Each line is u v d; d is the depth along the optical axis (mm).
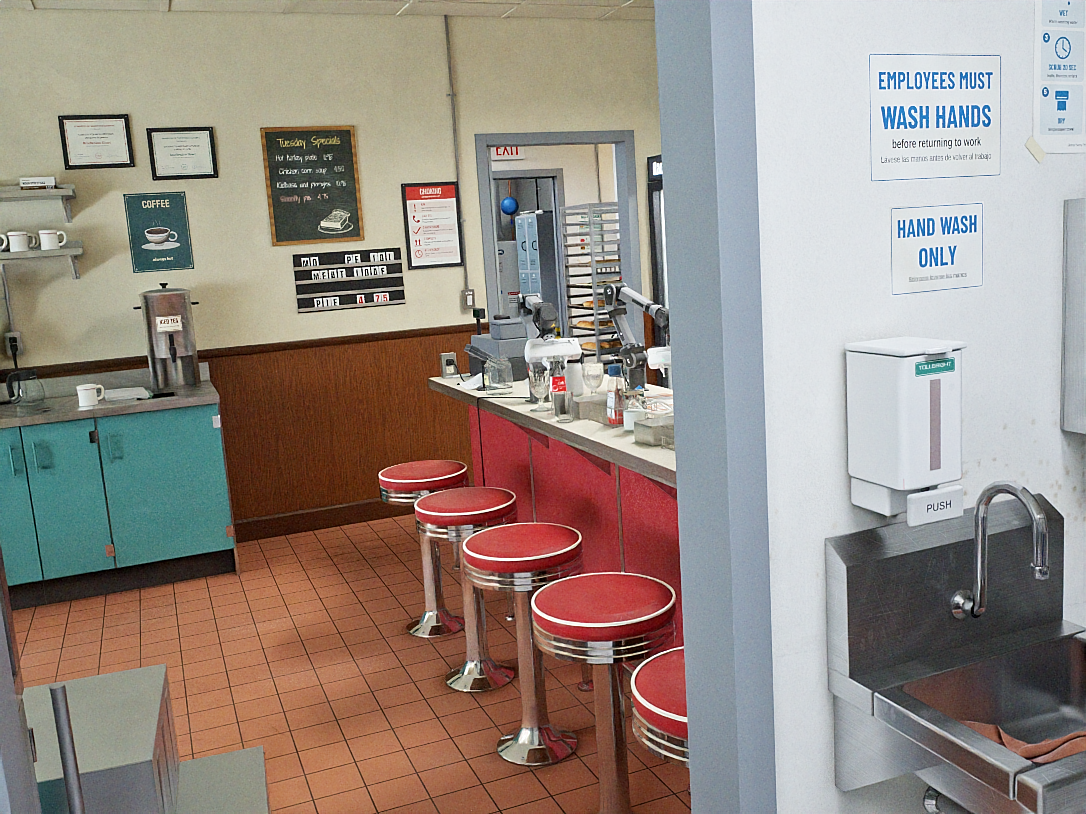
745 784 1439
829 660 1476
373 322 5547
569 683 3422
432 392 5728
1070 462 1626
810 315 1394
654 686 1889
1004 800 1234
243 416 5344
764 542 1397
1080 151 1548
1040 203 1531
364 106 5381
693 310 1391
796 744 1481
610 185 8980
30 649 4061
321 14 5237
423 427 5734
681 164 1373
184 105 5041
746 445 1365
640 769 2838
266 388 5372
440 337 5705
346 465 5591
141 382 5092
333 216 5380
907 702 1354
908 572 1458
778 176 1346
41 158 4828
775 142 1337
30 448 4408
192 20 5005
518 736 2983
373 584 4582
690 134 1342
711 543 1424
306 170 5297
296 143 5260
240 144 5166
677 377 1457
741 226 1319
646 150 6049
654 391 3862
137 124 4970
